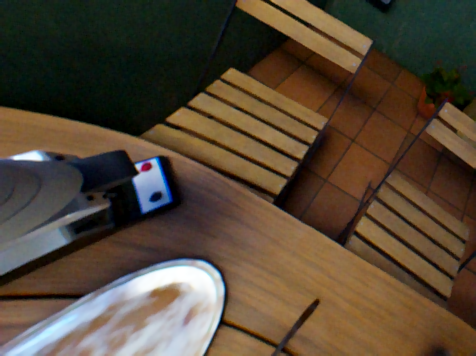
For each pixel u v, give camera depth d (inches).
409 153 68.51
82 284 20.67
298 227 25.25
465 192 69.71
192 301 20.75
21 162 12.18
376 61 79.64
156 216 22.39
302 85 65.65
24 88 33.23
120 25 33.55
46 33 30.84
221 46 48.56
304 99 64.02
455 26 70.05
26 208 11.83
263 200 25.17
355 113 67.82
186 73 45.34
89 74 35.24
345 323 23.37
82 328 19.84
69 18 30.84
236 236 23.22
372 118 69.14
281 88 63.01
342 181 58.13
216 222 23.19
